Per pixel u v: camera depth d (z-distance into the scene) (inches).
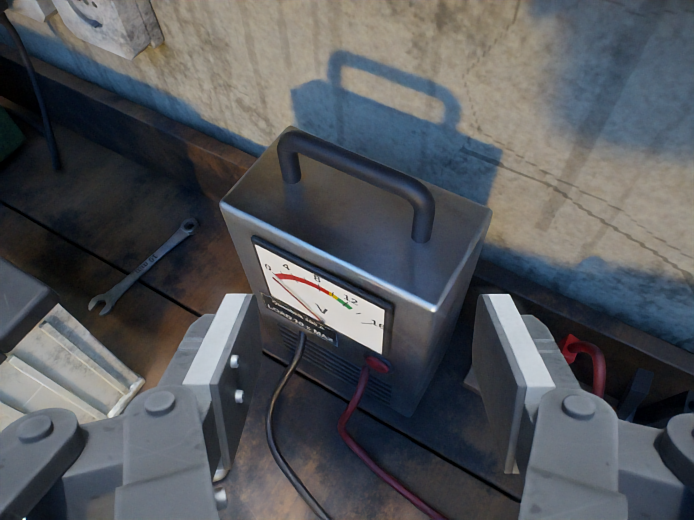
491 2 11.30
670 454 3.23
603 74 11.22
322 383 18.80
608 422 3.35
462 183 16.12
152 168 24.02
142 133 21.77
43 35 23.01
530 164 14.14
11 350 12.96
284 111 18.07
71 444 3.33
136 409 3.53
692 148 11.44
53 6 18.99
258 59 16.71
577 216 14.68
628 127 11.85
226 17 16.01
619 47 10.63
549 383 3.76
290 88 16.97
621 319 17.10
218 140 20.29
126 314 20.46
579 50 11.10
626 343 15.49
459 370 18.88
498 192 15.60
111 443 3.52
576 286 17.01
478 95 13.32
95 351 15.98
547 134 13.12
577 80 11.63
